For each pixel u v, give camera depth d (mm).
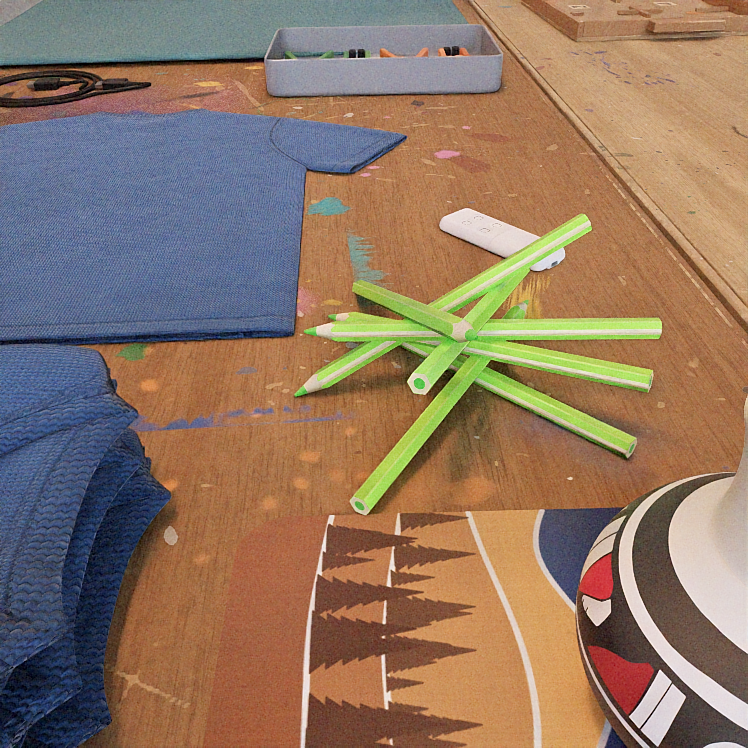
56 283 475
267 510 318
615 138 699
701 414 366
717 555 204
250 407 376
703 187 599
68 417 285
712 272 484
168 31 1081
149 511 306
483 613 272
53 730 229
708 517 216
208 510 318
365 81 815
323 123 731
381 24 1074
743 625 191
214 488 329
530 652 259
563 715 240
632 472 333
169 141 697
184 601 280
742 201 575
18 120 773
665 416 365
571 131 718
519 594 279
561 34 1067
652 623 205
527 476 332
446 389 359
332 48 952
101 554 289
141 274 483
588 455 343
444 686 249
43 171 638
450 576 286
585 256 504
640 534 229
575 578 284
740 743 183
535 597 277
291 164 643
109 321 436
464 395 381
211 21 1137
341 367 378
